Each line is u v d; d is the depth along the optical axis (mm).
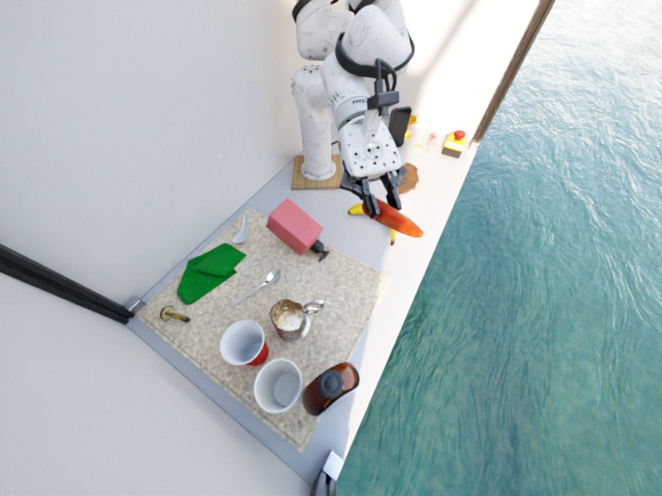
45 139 365
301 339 543
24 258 380
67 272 458
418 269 642
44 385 201
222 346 438
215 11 491
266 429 455
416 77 912
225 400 483
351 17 557
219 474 254
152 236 573
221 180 680
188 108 523
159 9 415
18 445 140
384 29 367
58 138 376
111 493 152
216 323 569
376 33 364
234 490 245
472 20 732
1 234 366
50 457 147
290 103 792
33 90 336
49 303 379
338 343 536
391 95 345
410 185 816
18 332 247
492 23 715
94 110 398
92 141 411
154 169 515
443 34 788
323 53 599
